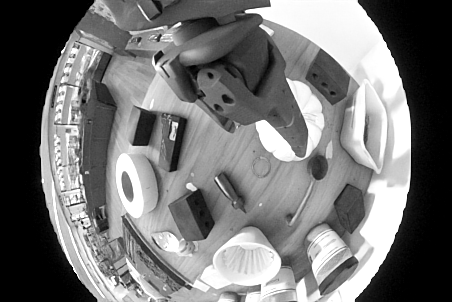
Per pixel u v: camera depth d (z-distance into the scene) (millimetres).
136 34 1104
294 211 177
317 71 126
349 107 124
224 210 210
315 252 113
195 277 239
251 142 196
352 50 183
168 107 240
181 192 234
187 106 227
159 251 272
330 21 166
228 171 207
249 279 132
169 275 229
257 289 171
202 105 91
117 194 1806
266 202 191
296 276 164
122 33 940
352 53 196
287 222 166
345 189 139
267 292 106
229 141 206
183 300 277
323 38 292
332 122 155
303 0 169
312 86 163
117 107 1749
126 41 1161
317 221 162
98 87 1559
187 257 240
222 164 210
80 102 1060
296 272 166
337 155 153
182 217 176
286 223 180
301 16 270
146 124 229
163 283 244
